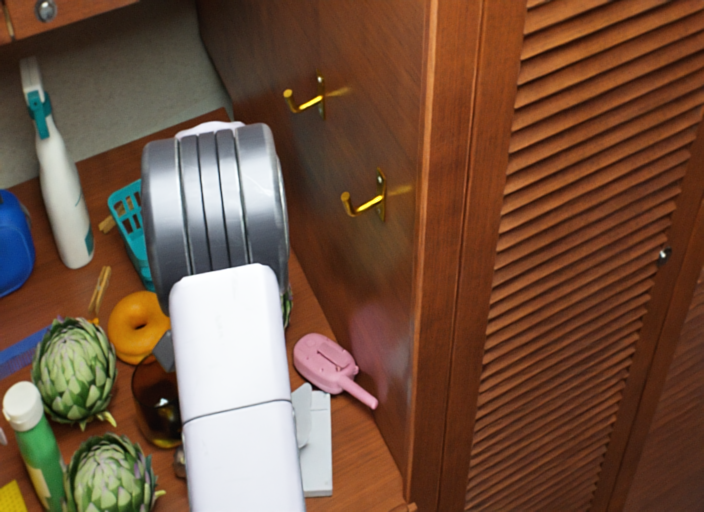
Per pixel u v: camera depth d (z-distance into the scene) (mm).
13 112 1407
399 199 855
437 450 1027
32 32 948
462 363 948
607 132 863
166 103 1585
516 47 722
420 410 959
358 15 831
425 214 781
